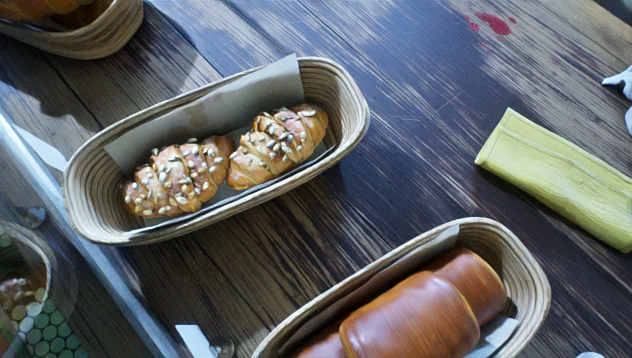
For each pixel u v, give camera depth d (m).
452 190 0.487
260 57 0.552
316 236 0.469
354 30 0.567
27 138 0.400
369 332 0.325
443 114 0.522
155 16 0.576
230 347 0.422
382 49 0.556
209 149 0.445
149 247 0.465
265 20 0.573
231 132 0.496
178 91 0.534
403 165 0.498
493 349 0.360
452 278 0.377
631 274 0.453
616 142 0.508
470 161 0.500
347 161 0.500
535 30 0.567
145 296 0.447
